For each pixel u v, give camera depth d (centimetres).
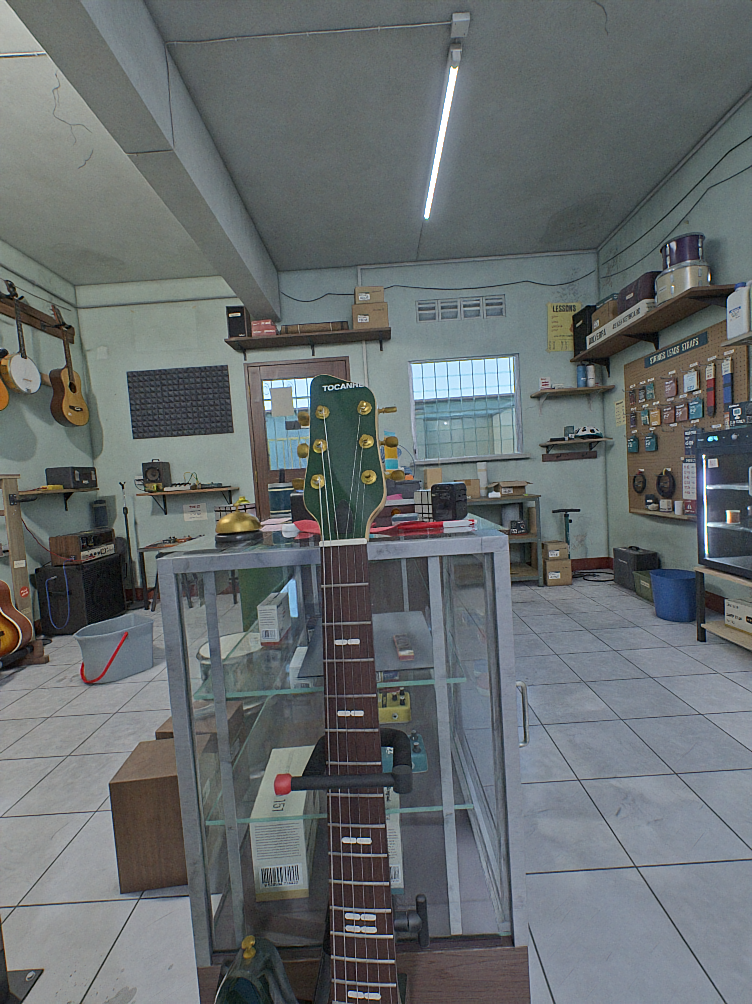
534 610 299.7
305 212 303.5
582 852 111.7
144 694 215.0
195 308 388.4
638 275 329.8
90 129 222.4
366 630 38.6
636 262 331.1
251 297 334.7
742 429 196.9
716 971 84.2
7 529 264.9
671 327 297.8
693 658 213.9
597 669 209.0
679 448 294.8
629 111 234.4
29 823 134.7
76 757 167.0
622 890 101.2
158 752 118.1
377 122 230.3
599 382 391.8
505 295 387.5
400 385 392.1
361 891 36.0
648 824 118.9
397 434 394.6
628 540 367.3
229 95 208.4
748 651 217.0
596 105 229.0
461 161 263.8
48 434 343.8
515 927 71.5
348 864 36.5
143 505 398.4
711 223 257.9
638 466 342.5
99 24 135.0
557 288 387.2
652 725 162.5
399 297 387.7
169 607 68.5
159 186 205.5
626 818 121.4
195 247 338.2
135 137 176.2
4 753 172.9
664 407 307.2
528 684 199.2
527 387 392.1
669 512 299.6
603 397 391.6
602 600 311.2
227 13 172.2
